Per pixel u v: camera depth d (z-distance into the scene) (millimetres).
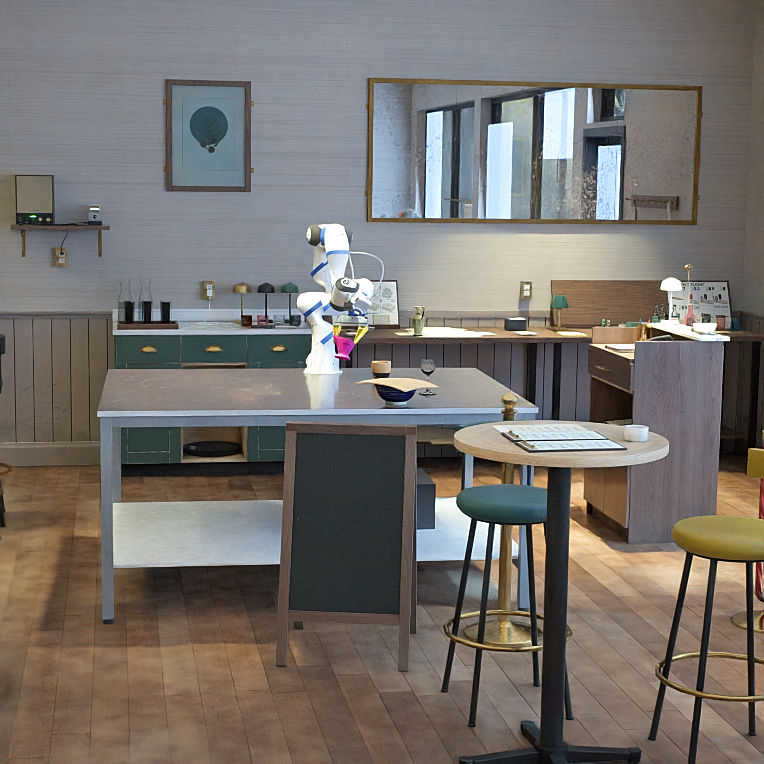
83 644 5911
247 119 9372
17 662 5684
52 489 8754
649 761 4809
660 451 4441
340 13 9409
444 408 6243
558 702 4695
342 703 5294
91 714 5155
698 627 6247
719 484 9166
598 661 5792
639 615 6407
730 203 10016
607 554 7432
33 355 9374
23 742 4893
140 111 9282
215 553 6405
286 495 5761
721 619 6367
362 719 5143
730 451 10240
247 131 9382
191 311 9480
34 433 9440
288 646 5921
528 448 4379
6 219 9233
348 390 6717
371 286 6905
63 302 9359
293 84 9419
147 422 6086
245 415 6139
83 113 9226
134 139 9299
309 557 5728
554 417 9358
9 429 9409
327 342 7228
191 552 6416
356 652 5859
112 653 5805
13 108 9151
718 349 7589
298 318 9602
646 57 9783
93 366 9445
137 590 6679
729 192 10005
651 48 9780
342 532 5730
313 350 7252
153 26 9226
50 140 9214
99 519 8022
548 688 4690
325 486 5759
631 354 7728
